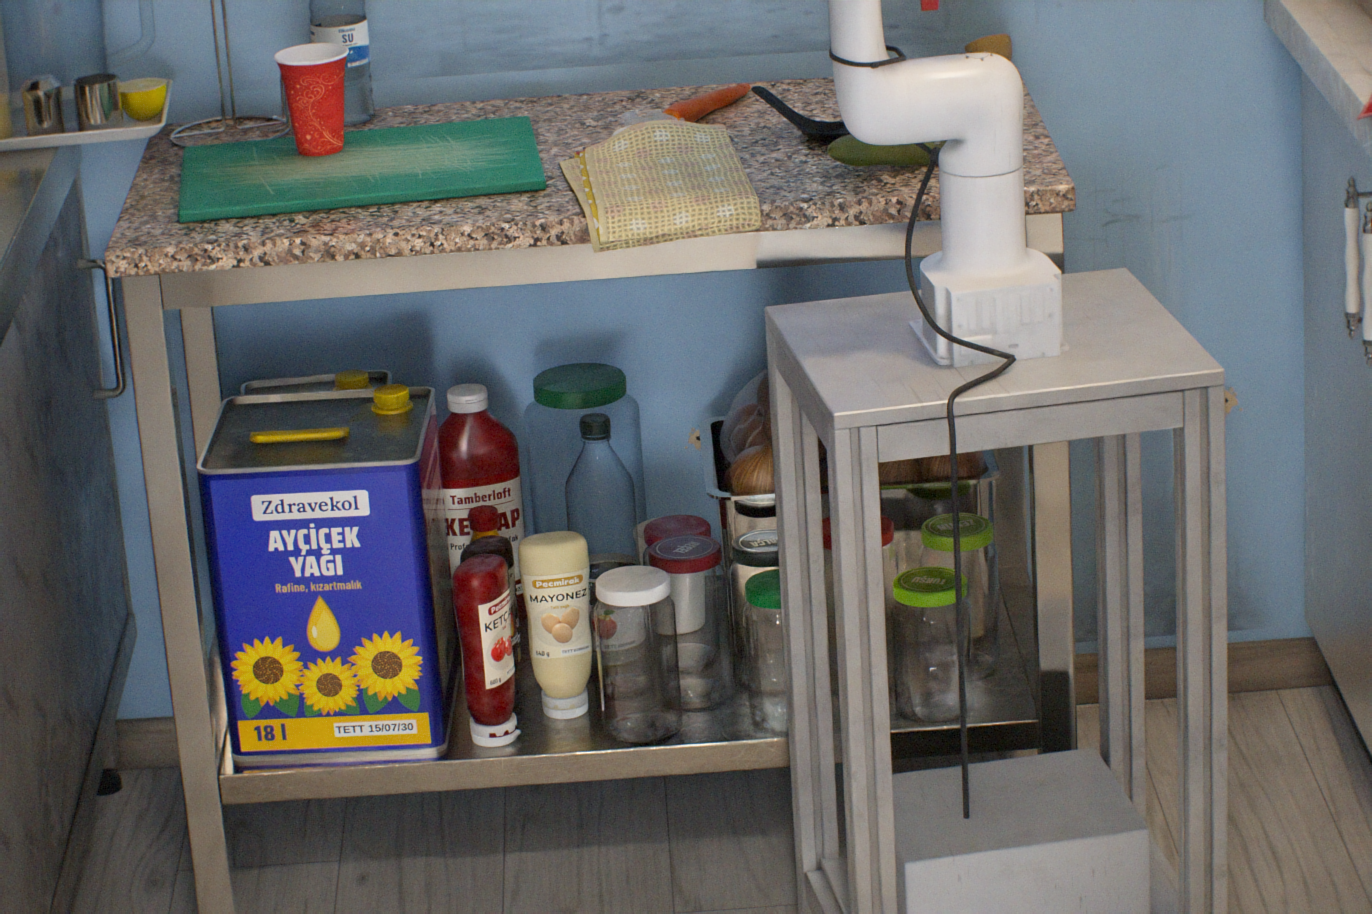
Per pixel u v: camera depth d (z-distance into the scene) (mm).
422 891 4214
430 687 3971
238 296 3786
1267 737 4461
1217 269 4409
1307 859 4150
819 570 3788
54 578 3932
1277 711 4529
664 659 4196
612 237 3732
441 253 3767
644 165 3887
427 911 4166
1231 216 4386
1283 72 4328
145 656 4529
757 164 3900
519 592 4301
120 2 4248
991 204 3510
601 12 4274
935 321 3528
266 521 3905
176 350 4396
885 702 3524
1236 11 4300
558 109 4159
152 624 4515
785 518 3763
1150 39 4308
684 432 4455
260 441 3958
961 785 3816
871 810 3567
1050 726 3985
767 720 4024
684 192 3782
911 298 3722
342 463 3881
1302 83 4318
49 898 3739
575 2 4269
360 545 3913
